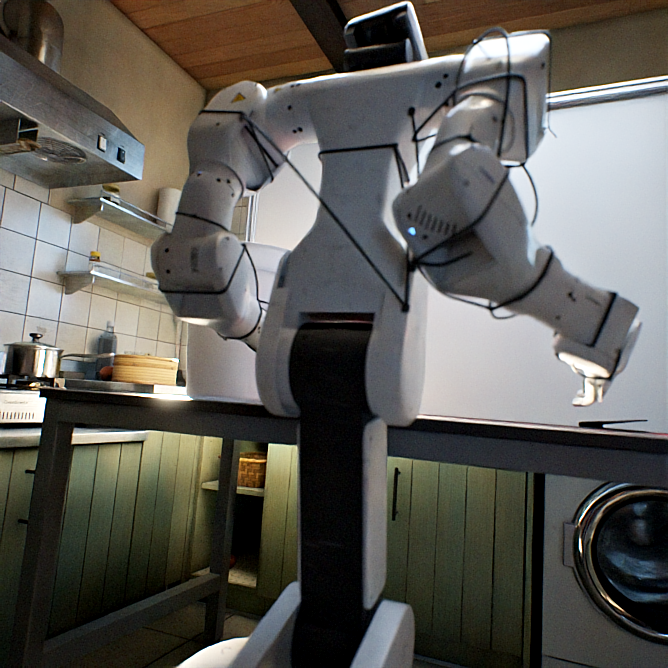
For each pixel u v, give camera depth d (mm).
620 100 1625
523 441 874
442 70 857
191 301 950
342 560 808
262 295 1337
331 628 822
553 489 1724
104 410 1213
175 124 2969
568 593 1672
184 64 2973
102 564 1781
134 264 2700
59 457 1268
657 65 2326
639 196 1570
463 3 2387
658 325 1508
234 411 1074
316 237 856
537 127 826
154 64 2816
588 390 956
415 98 860
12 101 1604
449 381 1704
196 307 943
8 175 2098
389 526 1881
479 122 693
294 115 948
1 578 1468
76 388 2072
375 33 968
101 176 2153
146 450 1950
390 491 1896
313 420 810
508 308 722
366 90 893
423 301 844
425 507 1845
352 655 800
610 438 820
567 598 1671
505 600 1718
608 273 1573
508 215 643
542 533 2245
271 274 1347
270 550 2030
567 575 1679
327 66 2893
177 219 898
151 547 1987
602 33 2426
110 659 1703
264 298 1339
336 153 882
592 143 1638
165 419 1147
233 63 2929
